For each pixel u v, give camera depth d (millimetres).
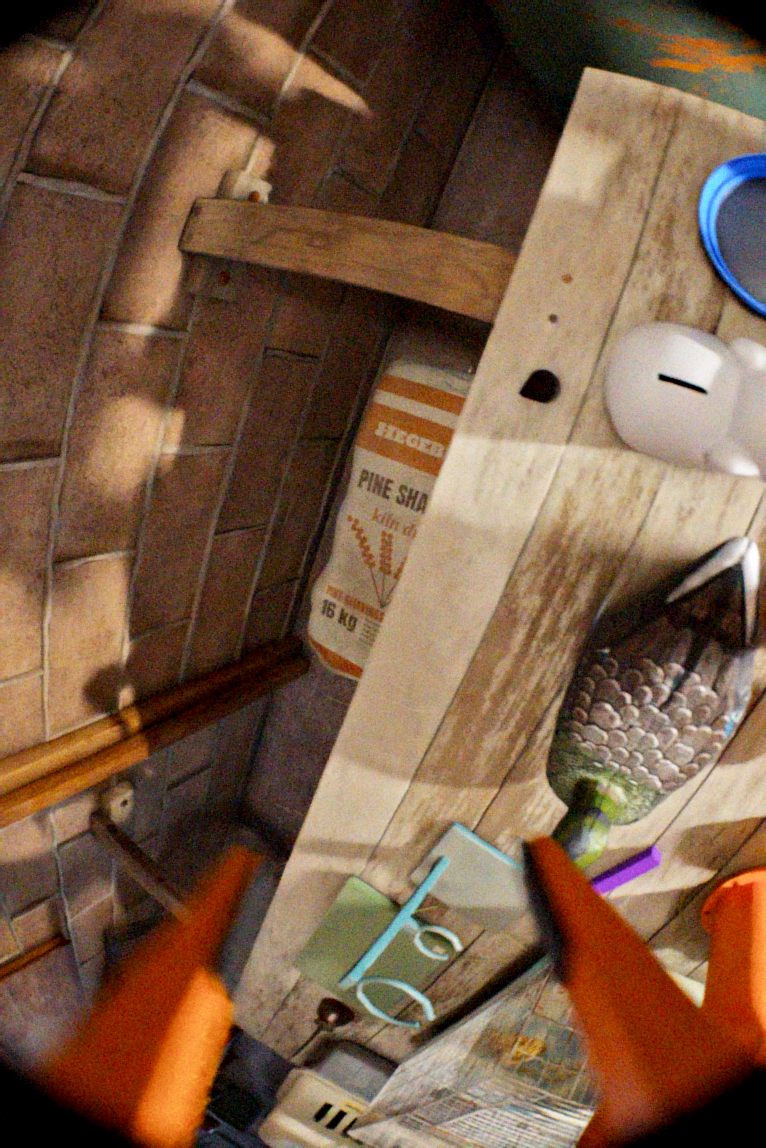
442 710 638
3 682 845
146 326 806
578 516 535
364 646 1331
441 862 643
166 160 660
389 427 1211
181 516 1105
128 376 835
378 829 713
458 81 1064
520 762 603
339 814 740
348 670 1368
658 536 500
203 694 1373
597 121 436
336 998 847
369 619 1312
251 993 985
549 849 82
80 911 1322
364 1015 823
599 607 538
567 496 537
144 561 1066
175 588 1185
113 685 1129
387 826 709
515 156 1181
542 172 1161
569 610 553
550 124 1115
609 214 459
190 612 1268
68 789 978
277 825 1950
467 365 1357
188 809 1664
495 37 1048
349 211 1057
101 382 794
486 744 619
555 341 514
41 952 1158
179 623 1243
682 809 520
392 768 684
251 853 89
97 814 1219
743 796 483
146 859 1162
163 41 506
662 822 531
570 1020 615
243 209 704
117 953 1514
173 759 1465
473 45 1012
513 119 1155
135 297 765
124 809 1273
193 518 1139
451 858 653
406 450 1202
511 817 618
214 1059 2356
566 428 525
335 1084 718
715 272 424
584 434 518
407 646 646
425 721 651
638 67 410
